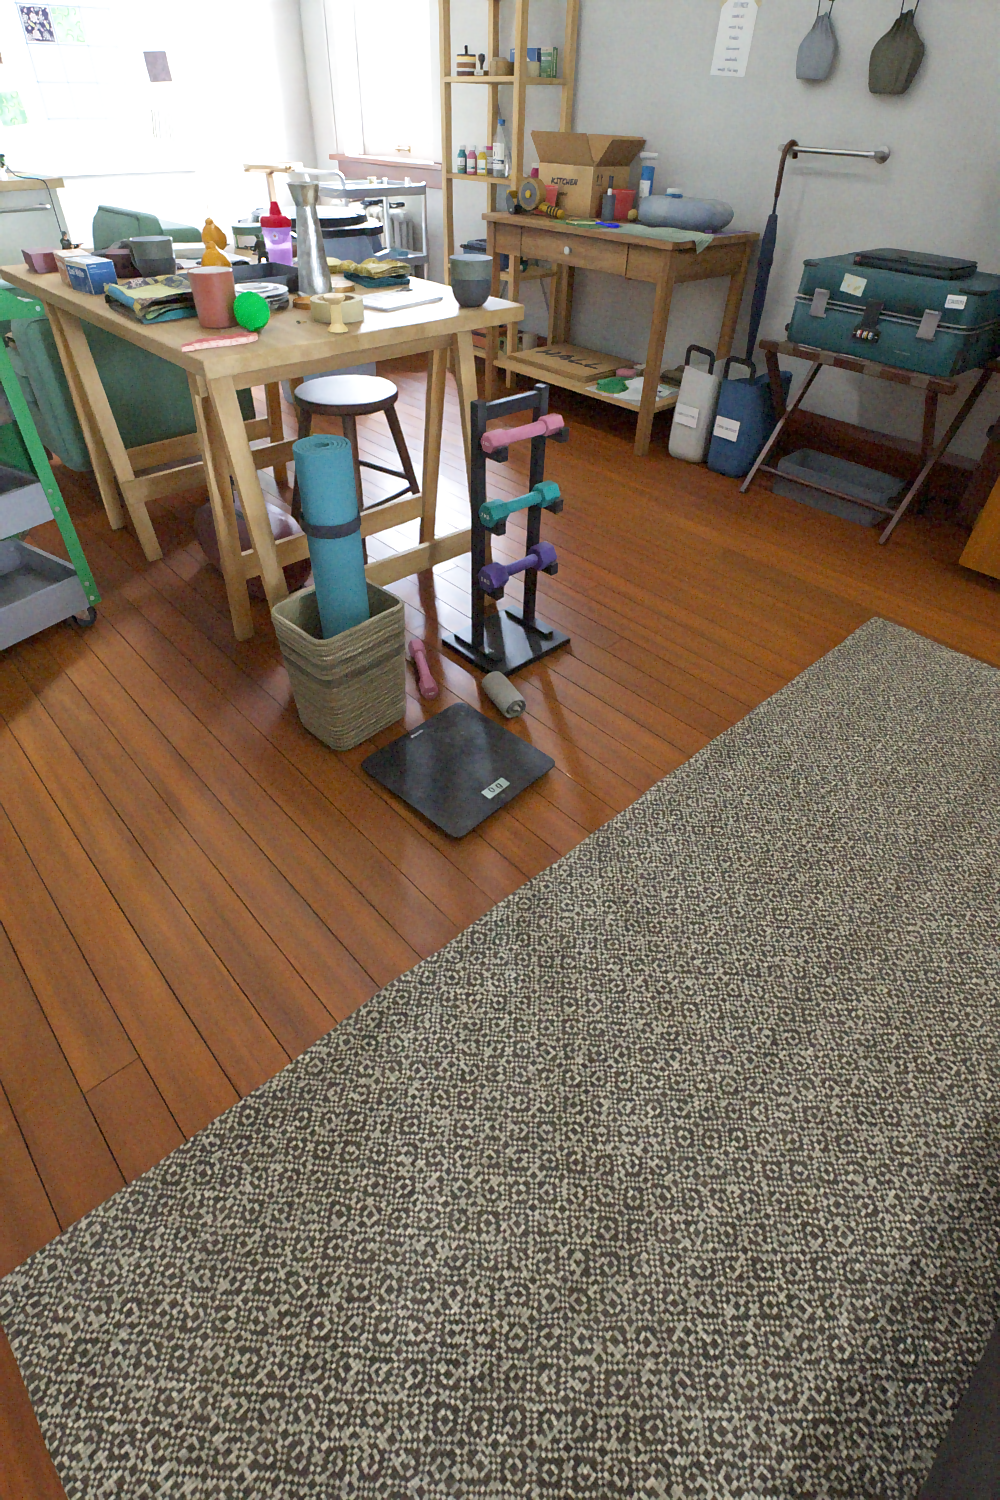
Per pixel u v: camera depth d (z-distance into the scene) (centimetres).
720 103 262.1
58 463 273.7
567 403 341.7
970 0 201.8
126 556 219.7
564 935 122.9
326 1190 93.1
